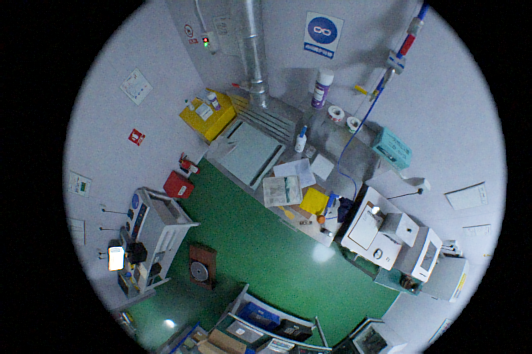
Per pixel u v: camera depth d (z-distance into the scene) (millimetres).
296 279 1477
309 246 1605
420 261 547
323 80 420
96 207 368
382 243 801
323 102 543
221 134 1112
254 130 1137
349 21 205
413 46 139
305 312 1309
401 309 927
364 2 107
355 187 999
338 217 934
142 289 633
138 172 925
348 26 225
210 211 1701
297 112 793
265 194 978
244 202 1747
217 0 207
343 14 189
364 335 863
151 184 1181
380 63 282
